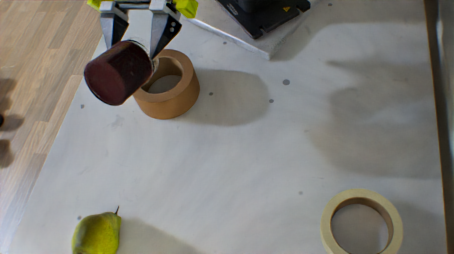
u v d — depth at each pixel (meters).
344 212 0.529
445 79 0.612
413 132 0.575
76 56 1.808
